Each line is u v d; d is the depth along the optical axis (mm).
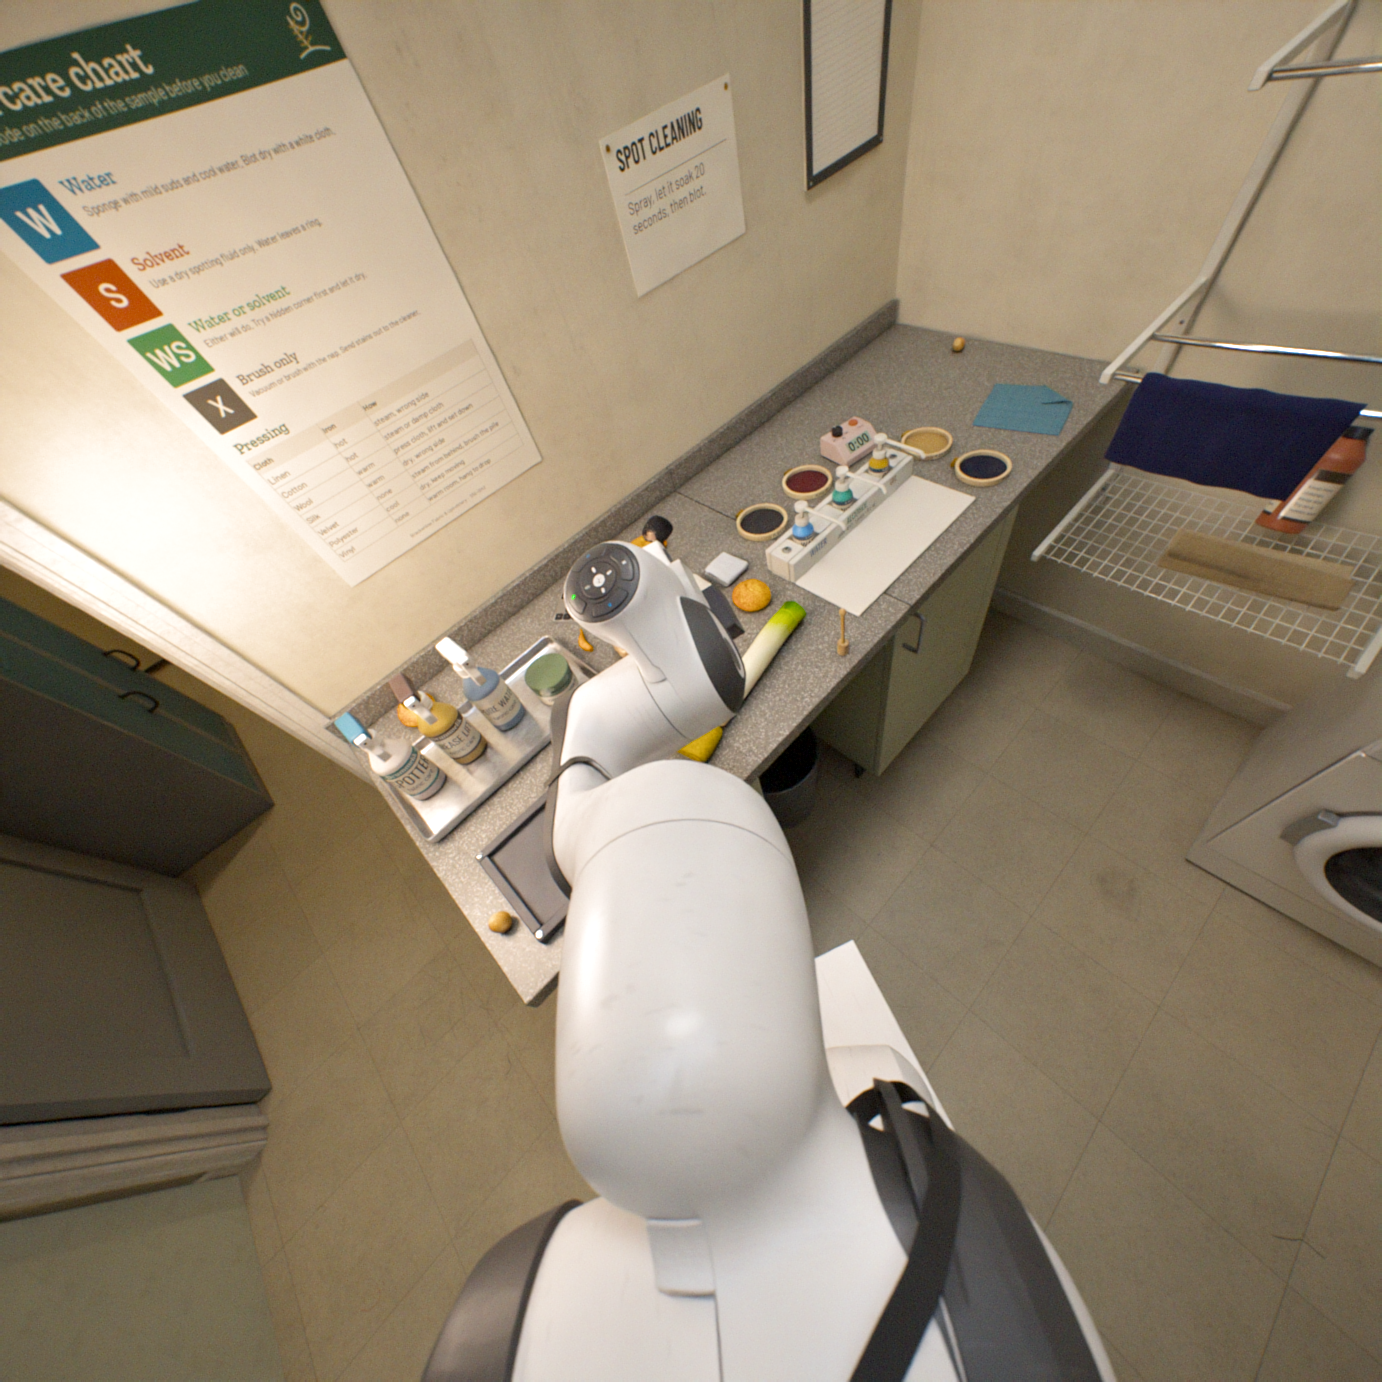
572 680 1042
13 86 565
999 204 1316
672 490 1359
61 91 581
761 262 1231
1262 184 1056
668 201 1022
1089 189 1202
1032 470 1188
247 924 1919
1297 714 1490
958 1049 1384
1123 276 1250
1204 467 1032
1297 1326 1094
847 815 1768
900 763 1834
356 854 1999
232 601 863
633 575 440
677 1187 165
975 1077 1348
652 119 941
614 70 876
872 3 1120
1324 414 894
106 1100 1276
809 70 1085
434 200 798
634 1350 167
